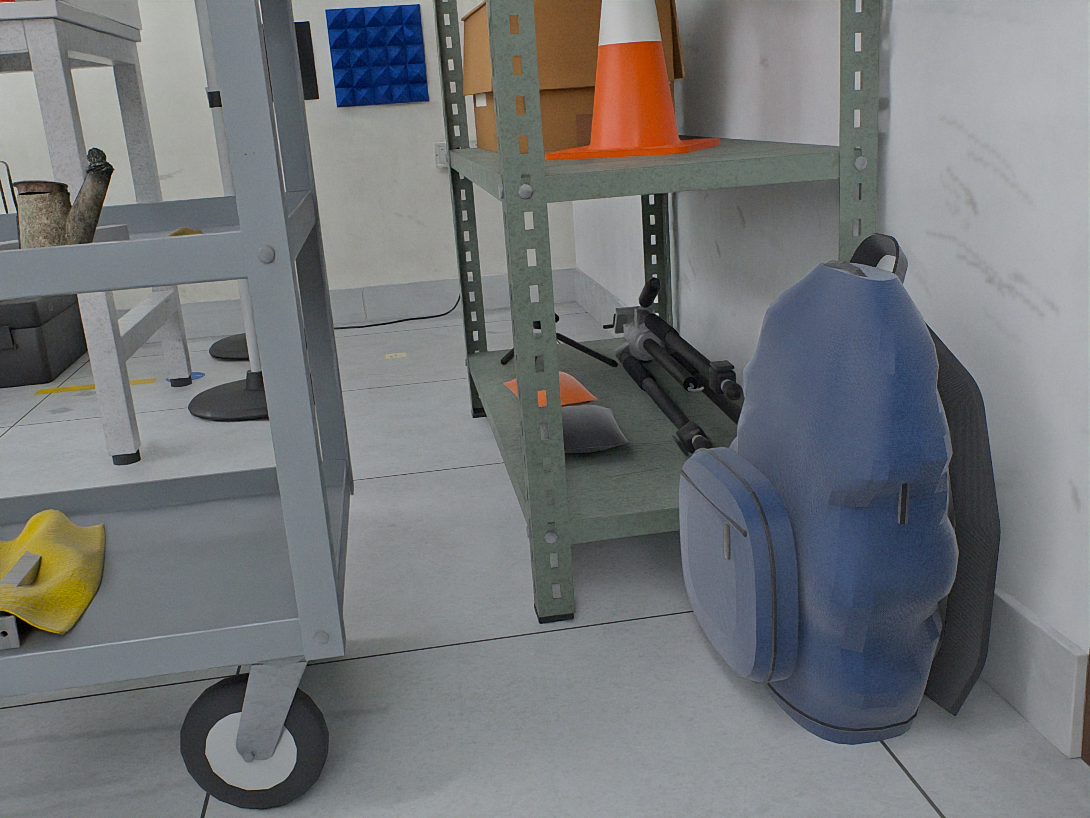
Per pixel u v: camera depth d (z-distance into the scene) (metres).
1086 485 0.864
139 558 1.041
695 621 1.193
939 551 0.898
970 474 0.941
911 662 0.924
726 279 1.733
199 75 2.825
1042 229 0.884
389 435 1.962
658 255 2.042
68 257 0.729
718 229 1.746
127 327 1.969
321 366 1.172
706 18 1.688
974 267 0.993
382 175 2.967
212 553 1.040
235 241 0.743
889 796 0.880
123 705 1.105
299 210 0.914
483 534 1.478
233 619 0.898
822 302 0.959
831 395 0.907
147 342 2.975
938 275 1.060
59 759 1.018
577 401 1.563
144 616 0.916
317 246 1.137
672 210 2.012
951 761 0.919
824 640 0.924
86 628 0.902
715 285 1.796
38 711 1.105
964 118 0.982
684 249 1.960
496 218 3.049
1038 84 0.868
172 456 1.930
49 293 0.733
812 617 0.926
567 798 0.907
